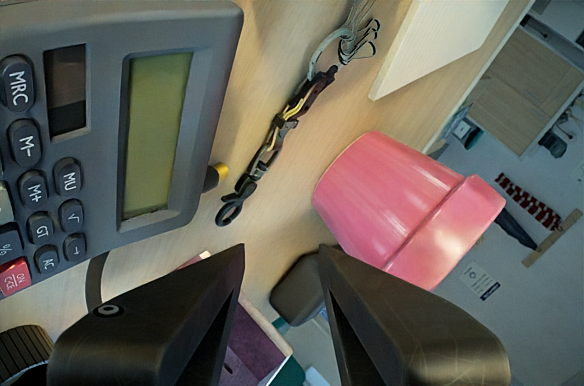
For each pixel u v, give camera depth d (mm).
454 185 334
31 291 184
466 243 302
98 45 106
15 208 123
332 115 300
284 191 333
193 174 171
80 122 122
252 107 218
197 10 118
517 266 4606
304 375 3505
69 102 115
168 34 117
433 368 69
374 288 100
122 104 126
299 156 307
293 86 234
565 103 3567
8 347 183
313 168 345
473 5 337
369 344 87
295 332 3983
